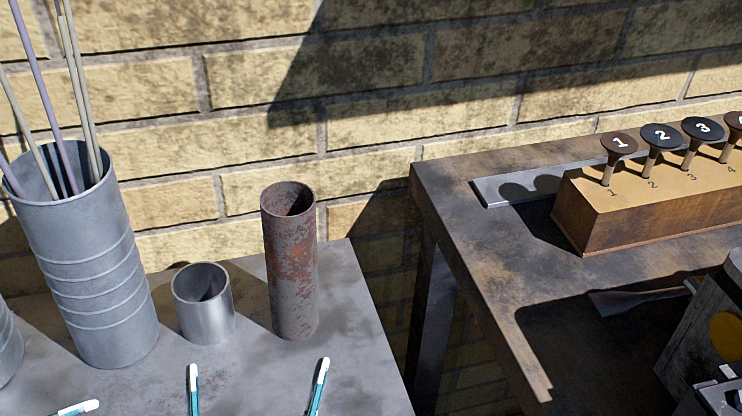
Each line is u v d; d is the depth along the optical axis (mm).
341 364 592
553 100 724
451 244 606
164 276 662
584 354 514
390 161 715
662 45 716
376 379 582
